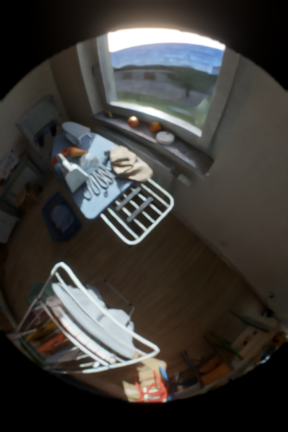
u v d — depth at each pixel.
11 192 1.176
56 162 0.607
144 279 1.190
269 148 0.231
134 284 1.171
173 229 1.362
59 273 1.173
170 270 1.218
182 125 0.593
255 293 0.996
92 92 0.637
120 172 0.518
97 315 0.375
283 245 0.382
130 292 1.140
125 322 0.461
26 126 0.567
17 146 0.852
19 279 1.038
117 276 1.198
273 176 0.288
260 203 0.436
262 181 0.357
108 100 0.747
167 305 1.084
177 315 1.033
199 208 0.946
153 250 1.291
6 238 1.134
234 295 1.056
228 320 0.926
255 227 0.556
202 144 0.600
